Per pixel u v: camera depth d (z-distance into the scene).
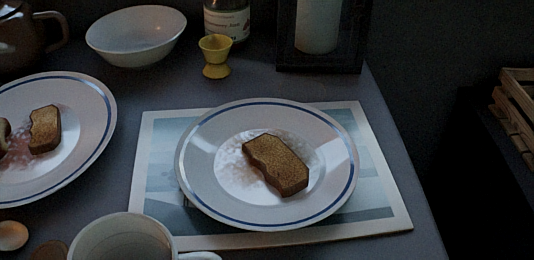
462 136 0.831
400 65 0.791
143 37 0.662
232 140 0.478
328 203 0.395
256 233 0.386
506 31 0.743
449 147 0.892
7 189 0.402
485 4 0.704
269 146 0.454
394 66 0.792
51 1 0.656
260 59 0.638
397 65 0.790
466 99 0.799
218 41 0.596
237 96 0.562
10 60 0.542
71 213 0.399
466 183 0.809
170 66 0.619
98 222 0.283
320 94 0.570
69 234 0.378
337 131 0.475
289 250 0.377
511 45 0.766
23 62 0.562
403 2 0.702
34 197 0.384
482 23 0.731
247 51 0.656
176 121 0.512
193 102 0.551
